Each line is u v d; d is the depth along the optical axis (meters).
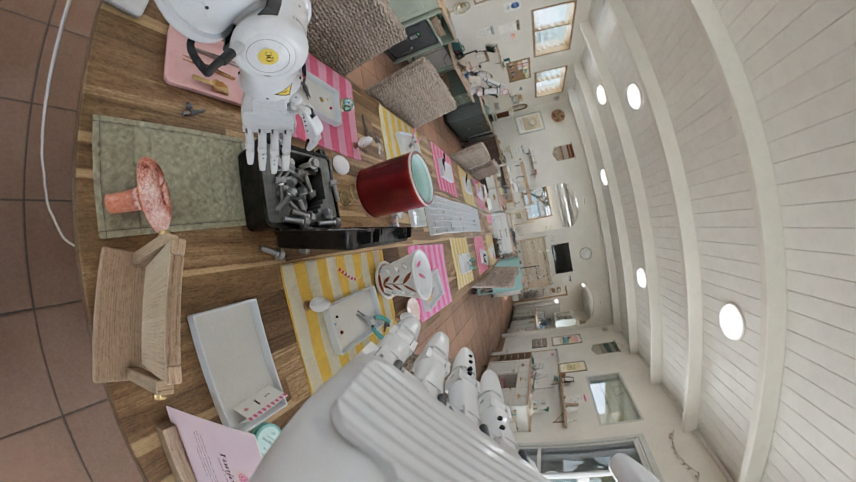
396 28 0.783
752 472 1.209
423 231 1.342
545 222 12.975
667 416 2.734
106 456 0.490
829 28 0.520
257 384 0.435
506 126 6.801
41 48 0.402
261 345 0.463
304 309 0.590
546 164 6.565
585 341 5.764
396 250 1.056
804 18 0.610
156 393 0.196
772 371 1.191
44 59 0.417
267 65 0.228
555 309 9.774
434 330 3.174
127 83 0.276
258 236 0.509
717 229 1.897
